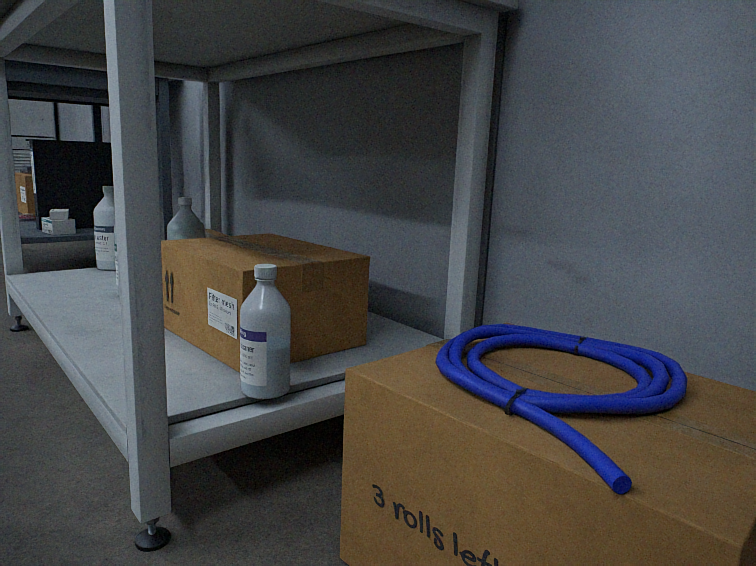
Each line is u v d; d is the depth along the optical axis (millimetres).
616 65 840
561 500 486
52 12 915
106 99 2159
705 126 755
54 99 2264
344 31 1157
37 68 1812
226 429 773
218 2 970
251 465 948
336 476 926
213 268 945
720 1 727
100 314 1203
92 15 1107
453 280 1042
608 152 863
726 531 404
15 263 1532
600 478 465
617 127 848
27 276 1515
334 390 895
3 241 1507
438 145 1133
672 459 501
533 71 949
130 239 648
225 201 1913
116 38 601
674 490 452
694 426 566
